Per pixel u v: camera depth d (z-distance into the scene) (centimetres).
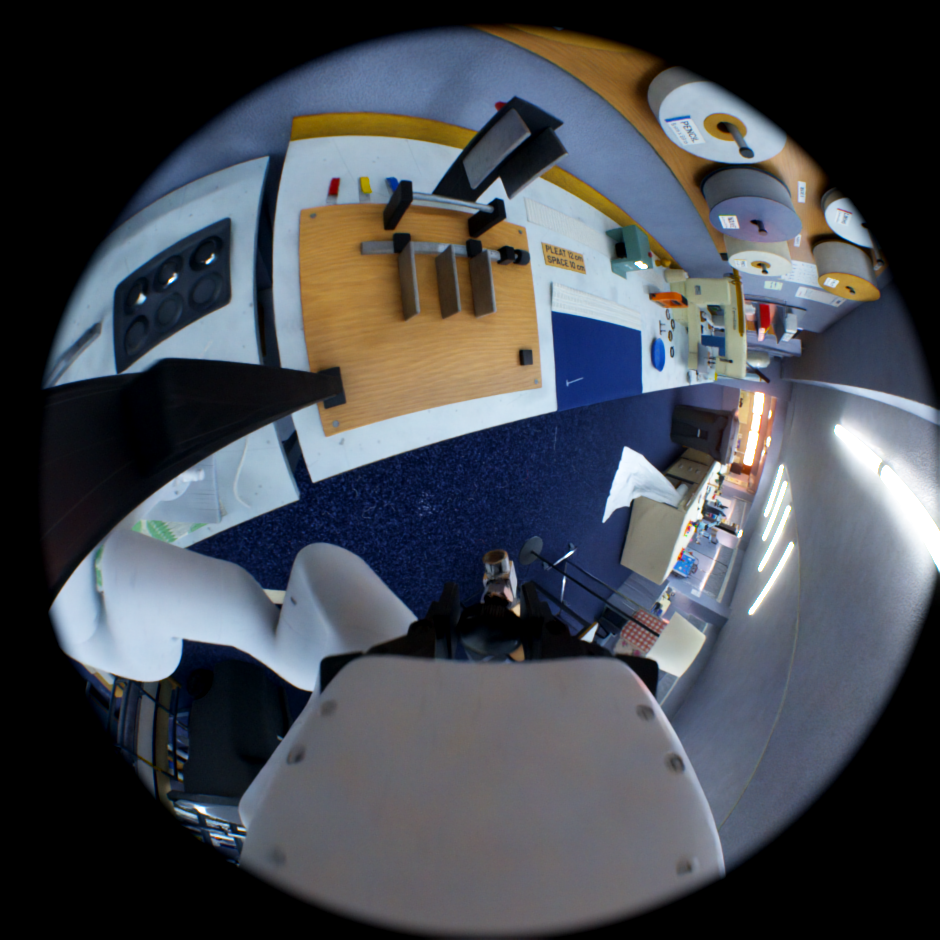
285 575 108.6
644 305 70.5
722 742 69.8
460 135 18.3
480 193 21.5
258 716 68.4
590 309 55.0
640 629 174.9
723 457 292.1
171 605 8.2
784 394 285.7
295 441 53.4
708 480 338.4
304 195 15.7
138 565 6.3
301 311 24.8
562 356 54.4
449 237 30.3
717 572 451.0
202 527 25.6
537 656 10.0
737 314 64.5
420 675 6.3
